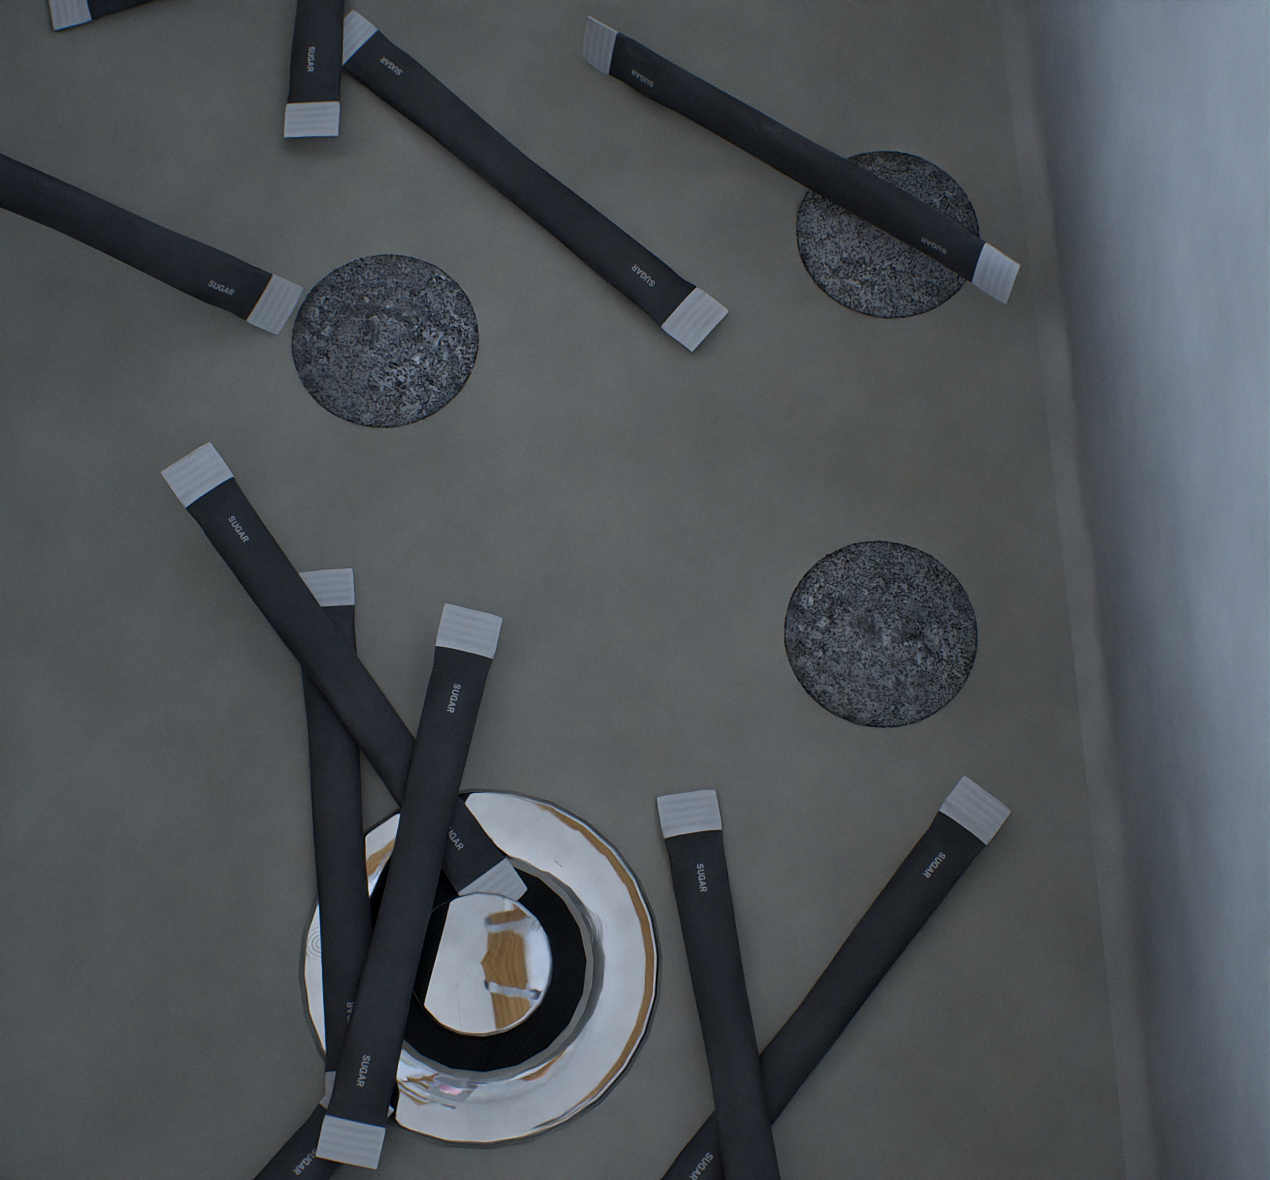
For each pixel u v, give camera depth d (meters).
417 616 0.551
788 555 0.556
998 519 0.559
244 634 0.550
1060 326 0.570
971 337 0.572
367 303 0.567
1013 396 0.568
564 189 0.575
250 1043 0.524
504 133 0.586
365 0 0.596
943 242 0.560
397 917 0.518
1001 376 0.569
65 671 0.547
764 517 0.559
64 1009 0.525
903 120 0.588
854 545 0.556
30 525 0.557
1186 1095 0.489
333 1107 0.510
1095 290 0.538
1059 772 0.542
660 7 0.596
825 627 0.548
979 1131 0.520
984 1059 0.524
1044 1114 0.521
